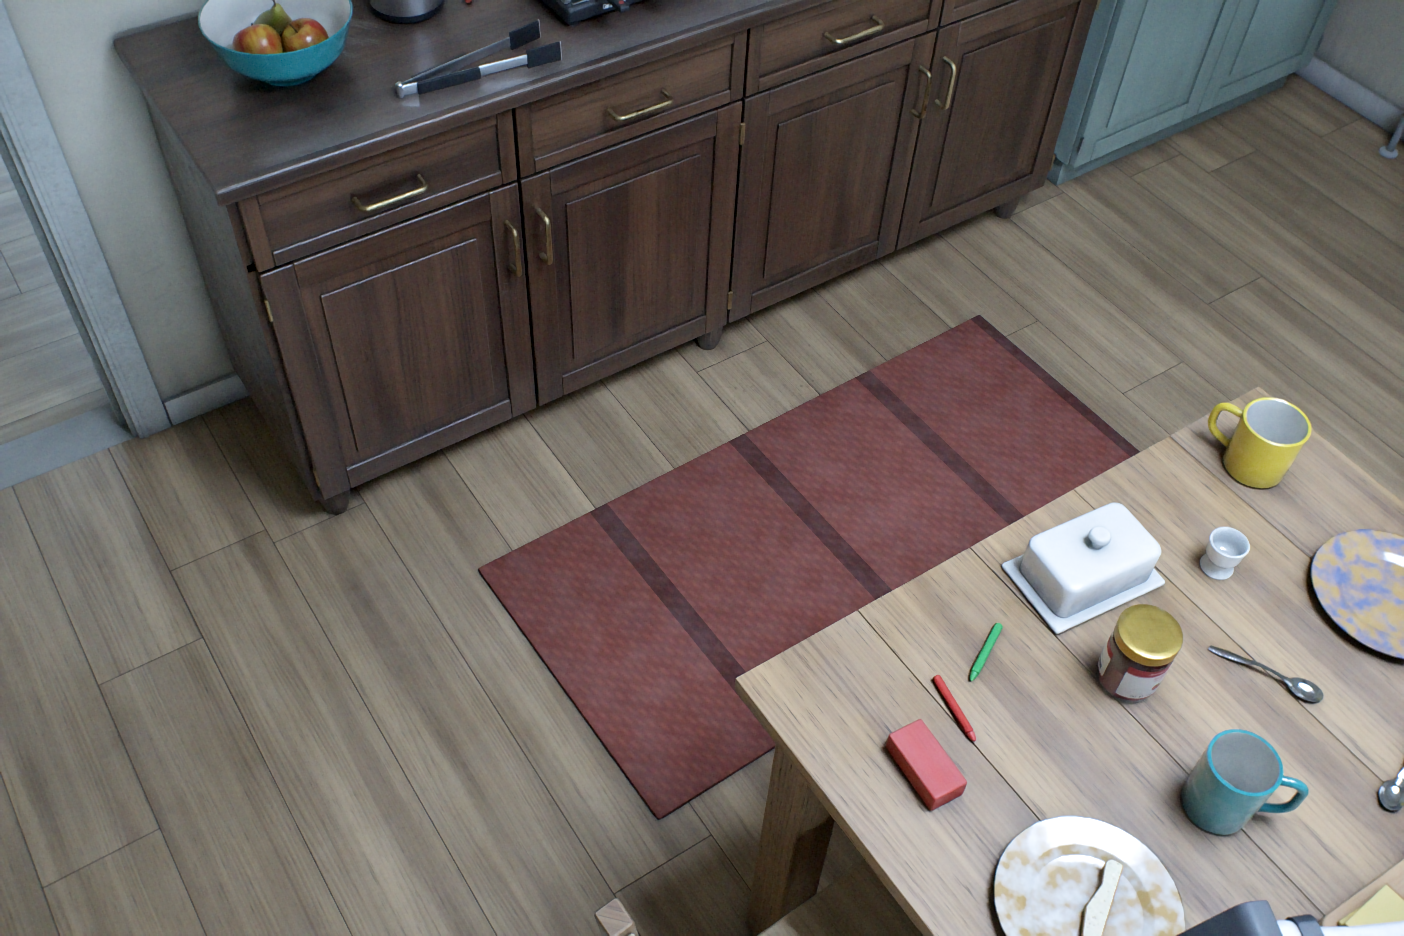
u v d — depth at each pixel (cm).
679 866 219.0
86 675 237.8
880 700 154.2
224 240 213.1
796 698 154.0
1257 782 144.1
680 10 226.3
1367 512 175.1
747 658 244.2
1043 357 298.5
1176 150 350.0
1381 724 154.6
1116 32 301.0
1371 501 176.3
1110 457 279.0
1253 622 163.1
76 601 247.7
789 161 261.0
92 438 273.1
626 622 248.2
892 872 140.9
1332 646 161.3
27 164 221.3
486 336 245.8
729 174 253.4
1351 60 360.3
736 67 235.6
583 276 249.7
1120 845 142.2
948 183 296.6
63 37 212.0
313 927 210.3
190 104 204.3
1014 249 322.0
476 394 254.9
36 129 218.2
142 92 225.4
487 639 245.7
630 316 265.2
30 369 284.9
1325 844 144.7
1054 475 275.2
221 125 201.2
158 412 271.3
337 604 249.4
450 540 259.9
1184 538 171.1
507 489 268.6
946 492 271.3
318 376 228.6
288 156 197.0
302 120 202.7
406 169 210.8
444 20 221.7
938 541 263.1
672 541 260.7
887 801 146.1
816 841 181.4
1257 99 366.4
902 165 282.2
